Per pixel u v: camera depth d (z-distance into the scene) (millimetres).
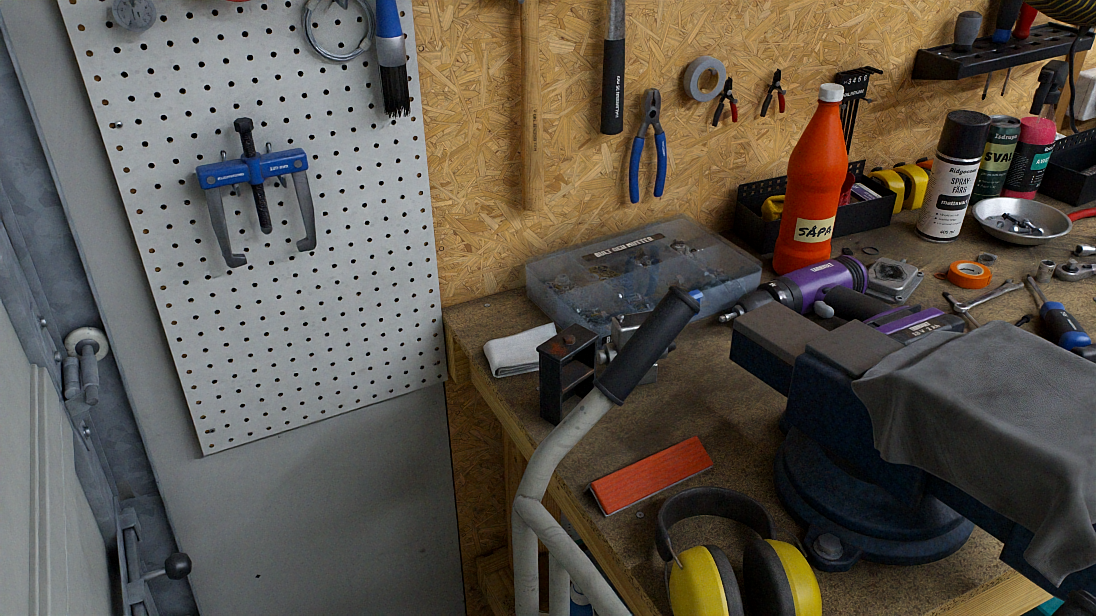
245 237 1022
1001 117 1422
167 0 863
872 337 873
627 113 1210
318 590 1398
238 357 1097
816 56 1319
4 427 688
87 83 867
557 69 1124
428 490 1400
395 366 1219
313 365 1155
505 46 1074
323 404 1194
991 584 823
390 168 1063
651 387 1065
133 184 935
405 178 1079
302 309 1107
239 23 903
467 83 1076
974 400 708
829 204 1196
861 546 830
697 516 886
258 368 1118
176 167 946
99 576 907
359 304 1140
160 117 932
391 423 1294
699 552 751
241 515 1250
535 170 1138
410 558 1461
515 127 1138
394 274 1142
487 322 1190
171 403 1109
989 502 703
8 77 817
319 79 969
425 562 1483
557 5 1079
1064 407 697
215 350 1077
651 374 1061
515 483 1342
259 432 1169
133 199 942
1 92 821
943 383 725
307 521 1314
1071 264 1255
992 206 1410
